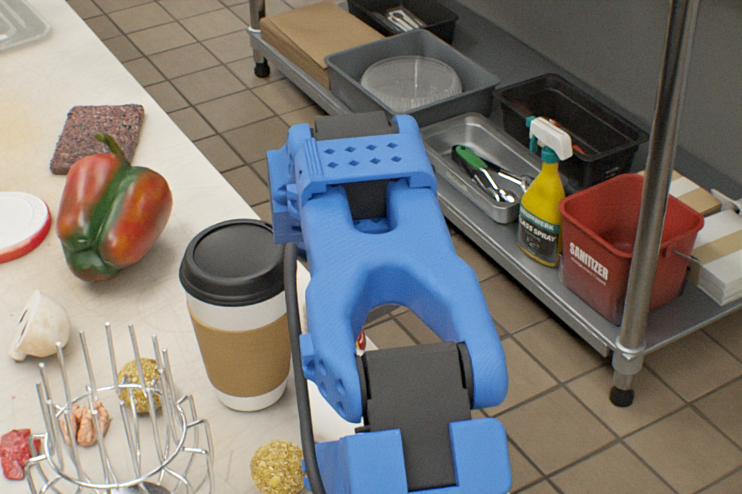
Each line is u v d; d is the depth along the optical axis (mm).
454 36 2829
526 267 2081
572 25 2689
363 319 402
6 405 684
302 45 2679
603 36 2603
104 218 744
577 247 1943
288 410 680
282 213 489
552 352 2090
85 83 1008
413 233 413
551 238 2038
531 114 2475
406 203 429
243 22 3204
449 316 384
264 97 2856
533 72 2676
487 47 2780
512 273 2121
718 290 1978
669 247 1864
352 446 346
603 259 1890
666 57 1572
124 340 731
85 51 1058
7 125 951
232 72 2966
